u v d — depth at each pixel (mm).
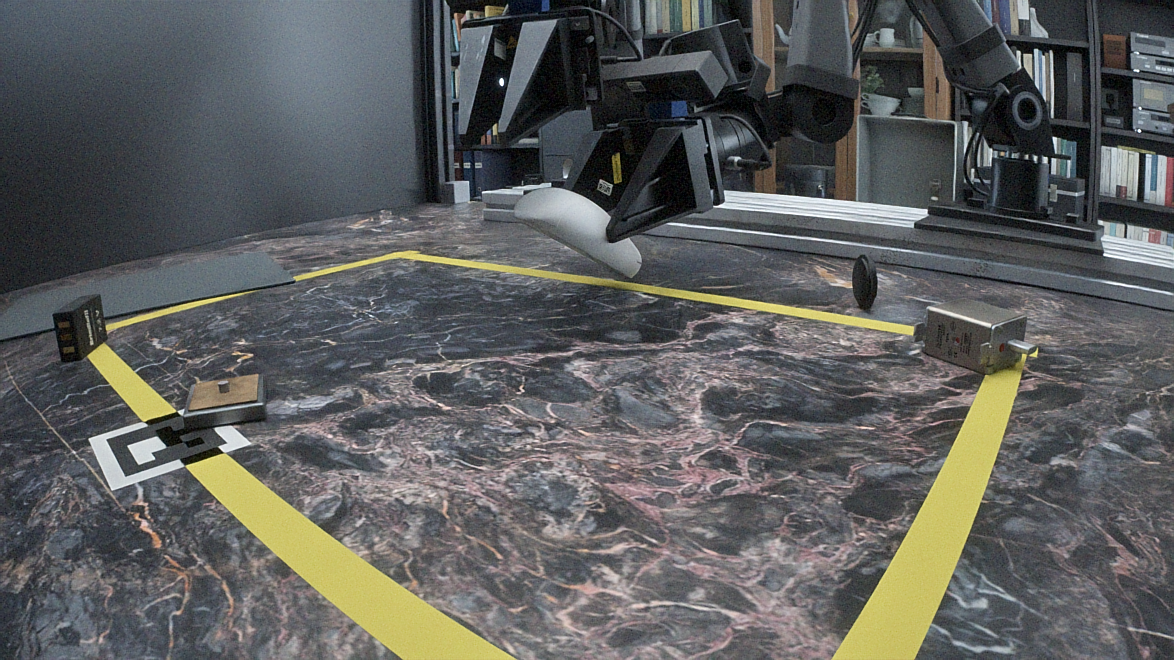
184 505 246
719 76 520
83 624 167
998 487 246
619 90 579
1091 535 203
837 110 589
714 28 577
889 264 660
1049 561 194
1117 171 2150
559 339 451
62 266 768
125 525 227
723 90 591
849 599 193
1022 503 232
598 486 269
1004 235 564
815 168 2224
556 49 461
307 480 272
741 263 667
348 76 1092
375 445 305
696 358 409
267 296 594
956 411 319
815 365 391
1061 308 496
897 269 637
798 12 589
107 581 191
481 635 186
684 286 581
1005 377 357
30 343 471
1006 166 601
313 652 174
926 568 202
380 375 393
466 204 1208
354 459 292
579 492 265
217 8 877
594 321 488
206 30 873
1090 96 2133
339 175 1119
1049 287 559
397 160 1207
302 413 340
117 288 655
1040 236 558
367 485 270
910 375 369
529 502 258
